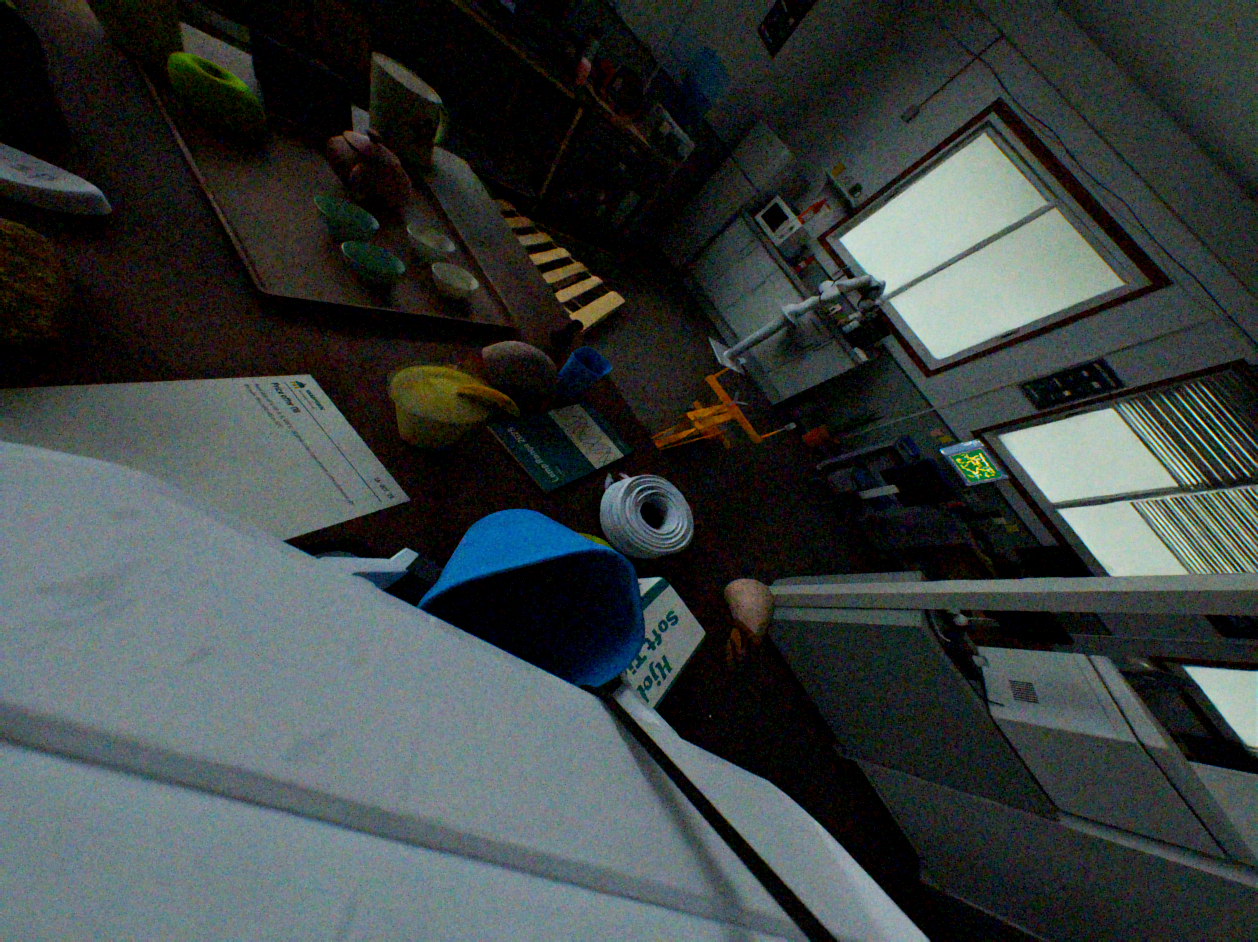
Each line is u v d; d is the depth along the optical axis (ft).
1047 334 8.187
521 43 4.754
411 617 0.186
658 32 6.681
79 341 0.845
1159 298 7.077
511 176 6.643
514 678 0.198
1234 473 7.075
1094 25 6.416
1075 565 8.681
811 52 8.077
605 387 2.138
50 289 0.770
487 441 1.423
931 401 9.993
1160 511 7.864
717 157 9.938
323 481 1.011
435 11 5.415
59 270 0.809
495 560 0.299
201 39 1.525
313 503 0.971
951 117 8.035
